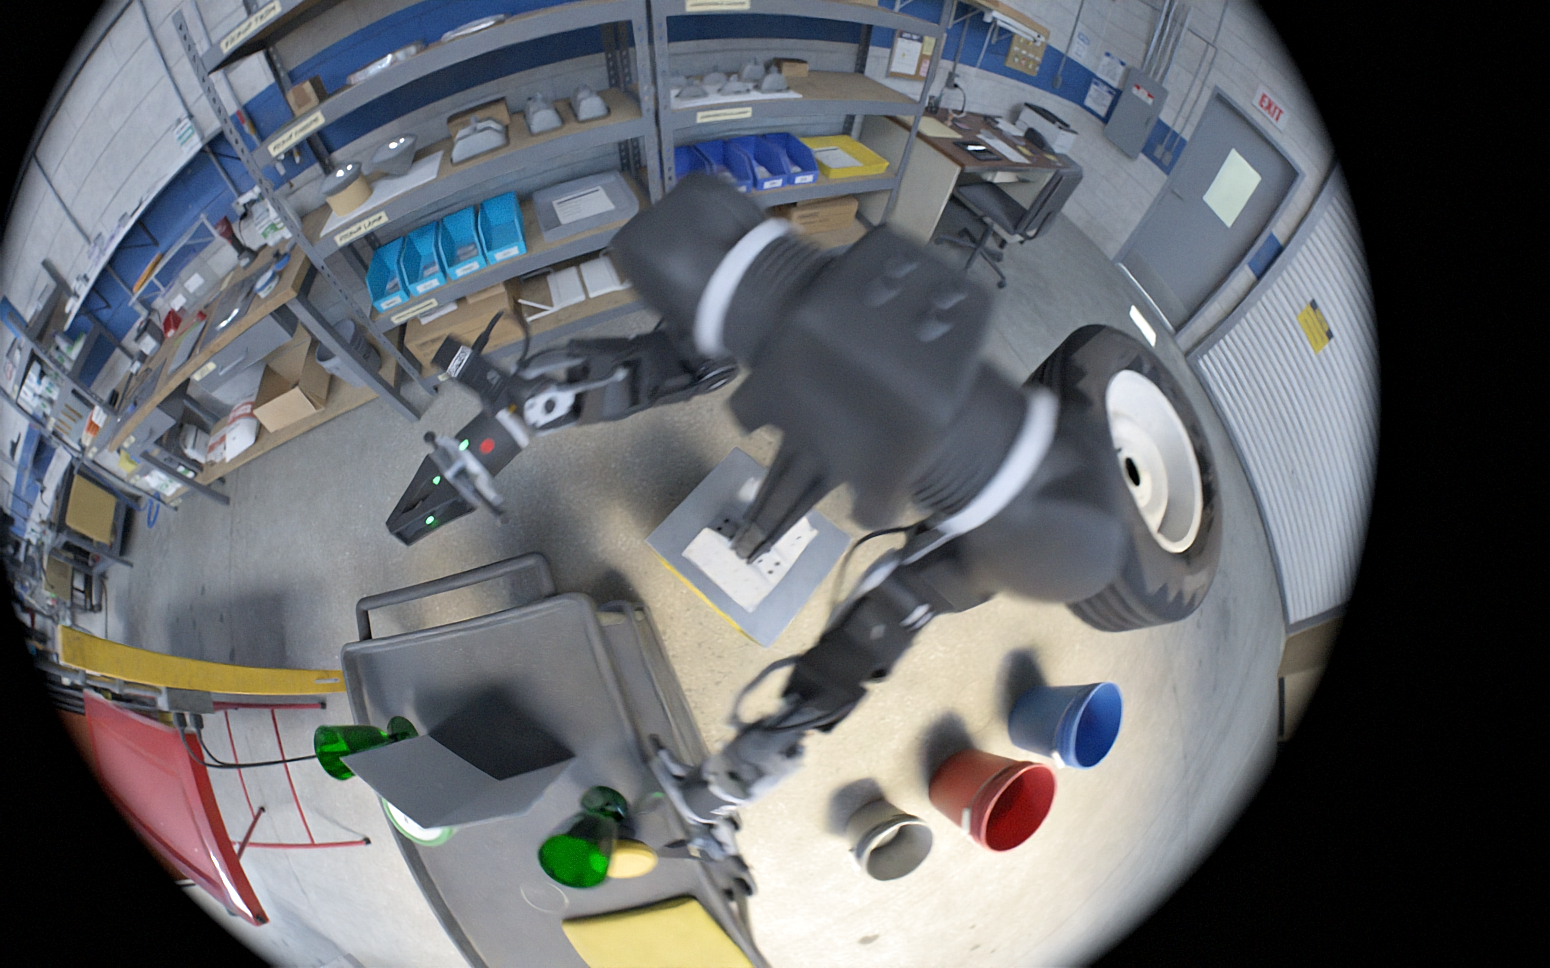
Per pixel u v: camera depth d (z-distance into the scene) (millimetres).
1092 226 2236
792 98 1127
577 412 421
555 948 165
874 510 231
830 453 227
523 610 432
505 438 341
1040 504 141
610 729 379
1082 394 474
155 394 639
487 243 1286
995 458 158
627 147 1492
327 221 914
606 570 1248
